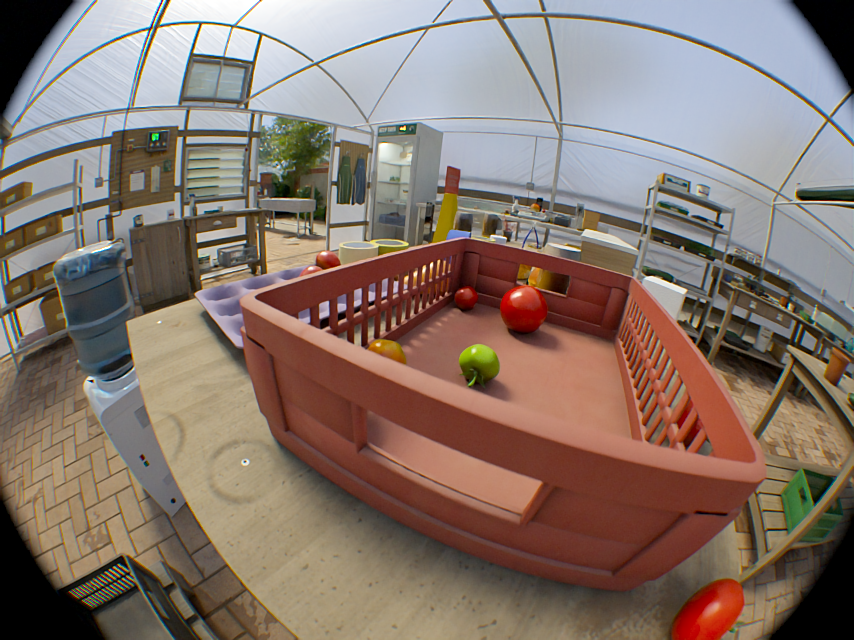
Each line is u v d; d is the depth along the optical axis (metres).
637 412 0.223
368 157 4.346
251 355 0.161
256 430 0.198
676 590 0.073
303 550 0.118
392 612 0.092
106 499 0.417
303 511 0.144
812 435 0.714
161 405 0.185
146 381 0.204
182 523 0.550
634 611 0.073
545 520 0.098
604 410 0.254
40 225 0.576
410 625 0.086
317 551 0.120
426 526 0.133
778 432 0.961
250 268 3.163
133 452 0.459
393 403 0.110
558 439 0.082
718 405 0.101
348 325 0.263
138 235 1.565
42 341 0.711
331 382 0.125
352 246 0.717
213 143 2.185
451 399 0.098
